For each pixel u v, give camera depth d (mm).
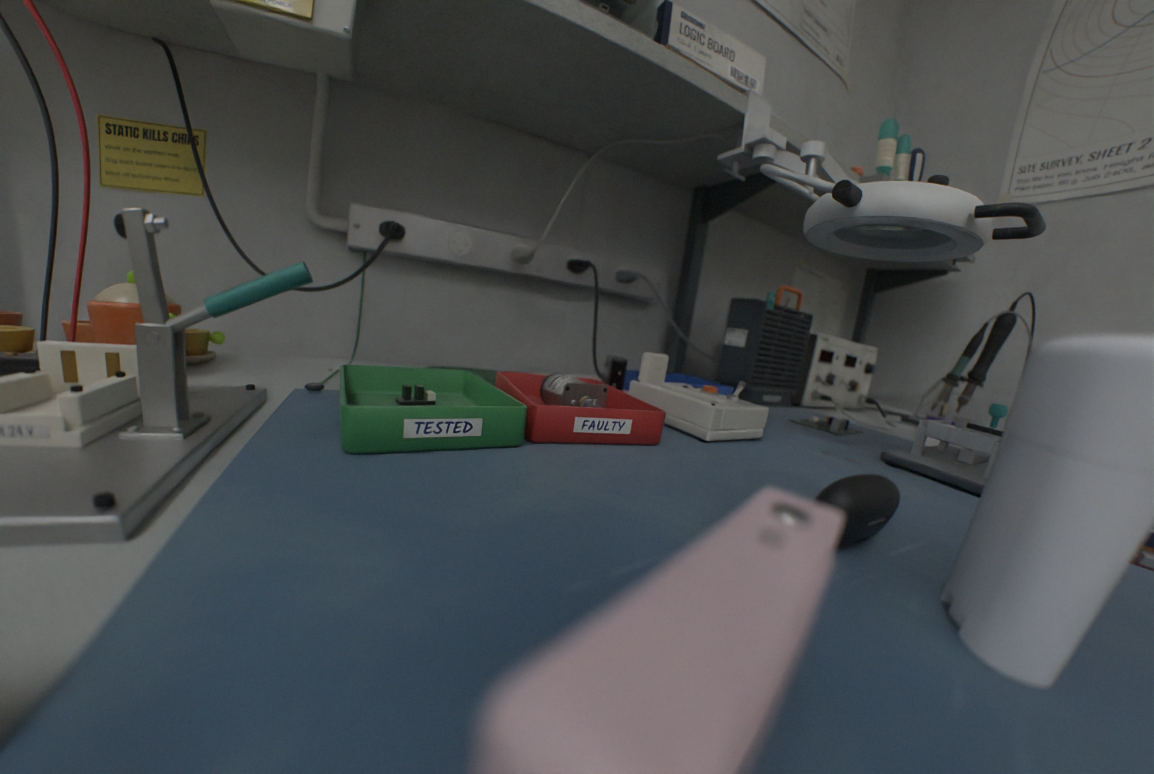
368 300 579
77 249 406
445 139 563
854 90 910
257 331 525
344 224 514
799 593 53
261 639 92
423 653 99
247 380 357
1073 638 93
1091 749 80
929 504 261
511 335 690
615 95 463
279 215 500
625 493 222
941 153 906
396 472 207
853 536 171
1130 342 84
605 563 152
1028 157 736
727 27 706
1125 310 618
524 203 639
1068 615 92
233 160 459
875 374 1106
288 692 80
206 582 106
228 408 241
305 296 541
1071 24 674
